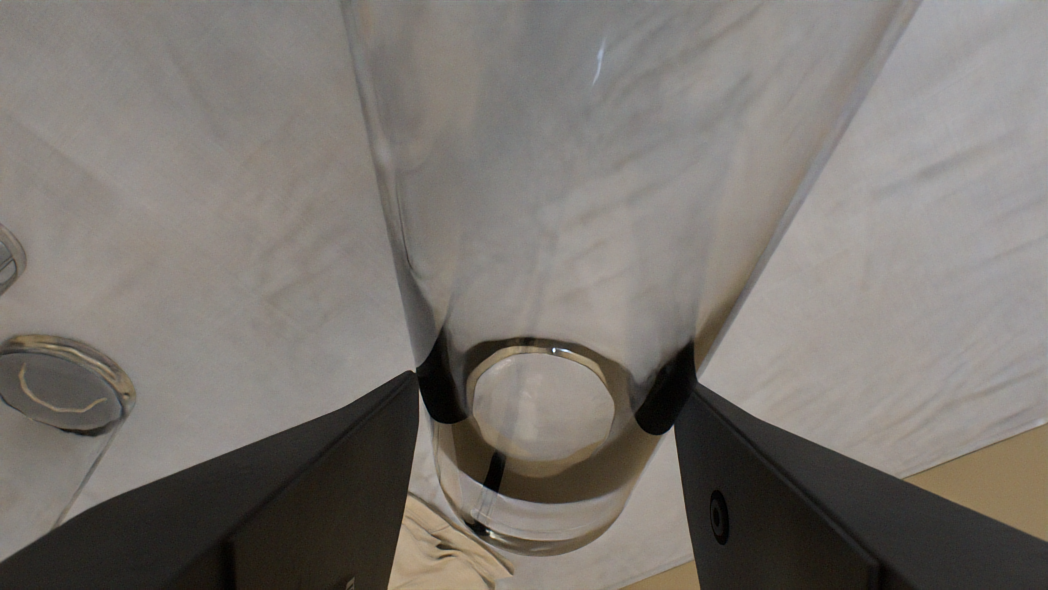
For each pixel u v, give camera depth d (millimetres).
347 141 282
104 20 247
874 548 58
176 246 314
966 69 269
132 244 313
